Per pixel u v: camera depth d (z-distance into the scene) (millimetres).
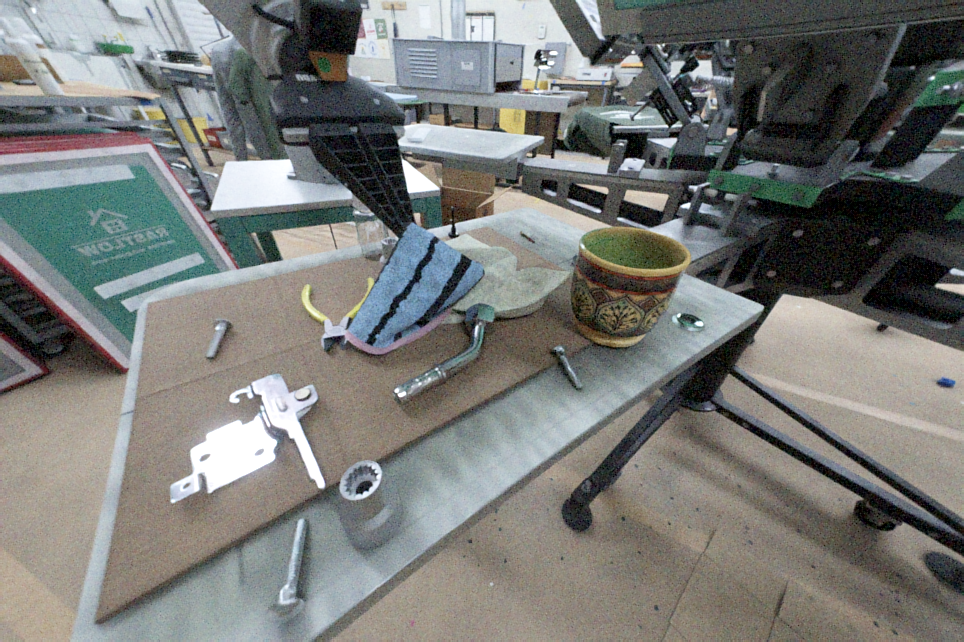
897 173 681
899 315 742
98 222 1402
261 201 696
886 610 935
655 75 833
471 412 259
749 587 941
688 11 529
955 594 975
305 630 163
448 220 2702
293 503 201
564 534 1016
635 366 304
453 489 212
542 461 230
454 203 2489
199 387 269
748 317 370
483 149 1067
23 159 1267
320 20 273
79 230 1365
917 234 666
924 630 912
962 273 880
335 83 325
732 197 624
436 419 248
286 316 344
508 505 1074
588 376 293
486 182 2841
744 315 372
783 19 467
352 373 283
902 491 995
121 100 1511
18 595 923
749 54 588
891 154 742
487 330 309
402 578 187
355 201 403
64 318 1348
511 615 873
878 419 1403
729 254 654
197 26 4972
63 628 871
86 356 1567
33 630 872
